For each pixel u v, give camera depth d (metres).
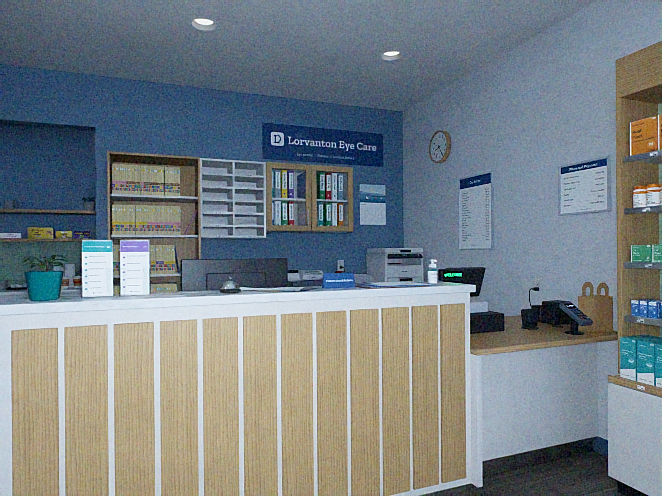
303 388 1.869
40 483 1.531
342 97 4.407
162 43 3.237
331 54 3.441
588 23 2.771
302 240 4.455
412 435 2.071
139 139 3.923
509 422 2.485
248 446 1.786
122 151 3.874
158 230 3.662
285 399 1.841
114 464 1.627
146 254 1.751
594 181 2.727
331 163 4.563
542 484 2.367
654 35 2.405
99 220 3.809
